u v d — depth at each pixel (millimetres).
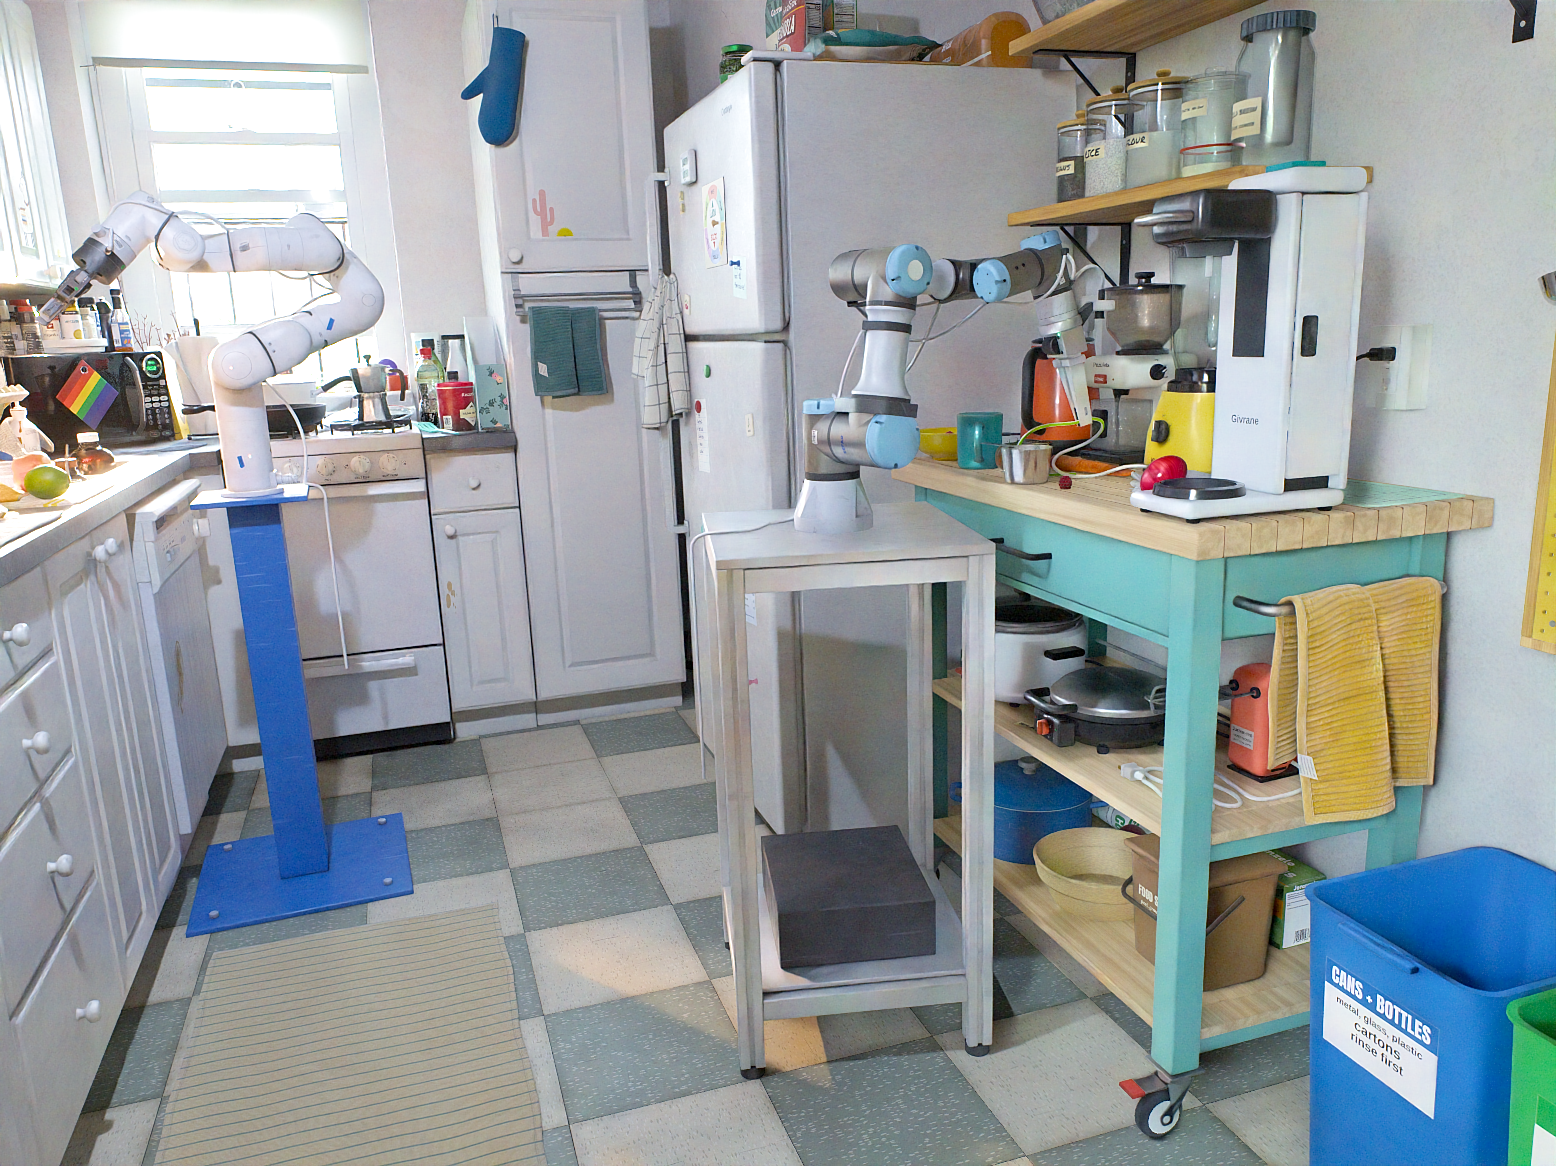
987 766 1746
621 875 2531
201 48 3455
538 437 3270
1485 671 1604
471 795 3007
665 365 2776
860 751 2441
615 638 3463
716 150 2328
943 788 2338
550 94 3095
